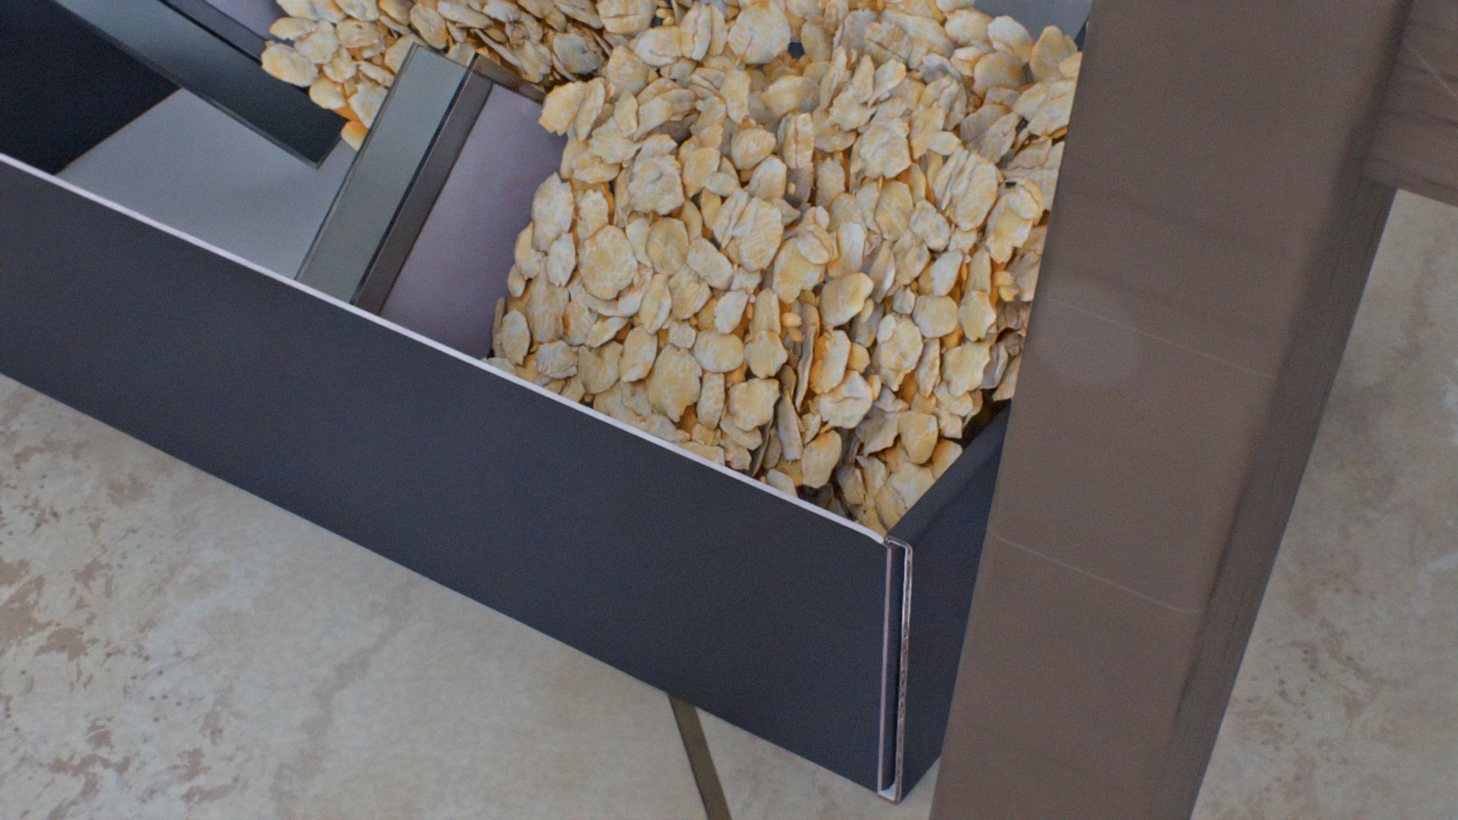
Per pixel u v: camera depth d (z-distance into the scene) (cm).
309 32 73.9
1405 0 28.7
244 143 81.7
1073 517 34.2
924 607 58.8
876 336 62.6
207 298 66.4
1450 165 29.8
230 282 65.5
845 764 62.2
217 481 70.5
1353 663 65.3
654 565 62.2
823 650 60.5
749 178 65.2
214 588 67.5
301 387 66.2
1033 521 34.6
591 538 63.0
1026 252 61.6
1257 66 29.5
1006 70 68.8
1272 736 63.5
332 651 65.8
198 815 61.9
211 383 68.3
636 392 65.5
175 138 81.9
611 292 65.8
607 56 80.2
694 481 59.8
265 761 63.1
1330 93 29.2
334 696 64.7
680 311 64.3
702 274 63.8
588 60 78.8
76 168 80.8
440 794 62.3
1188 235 31.1
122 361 70.0
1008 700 36.4
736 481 59.1
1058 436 33.6
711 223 64.0
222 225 78.6
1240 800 62.0
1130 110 30.7
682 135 68.6
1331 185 29.9
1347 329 33.8
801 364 62.6
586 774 62.8
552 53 78.2
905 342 60.8
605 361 66.1
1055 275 32.4
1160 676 34.8
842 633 59.8
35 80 78.5
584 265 66.5
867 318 61.9
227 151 81.4
